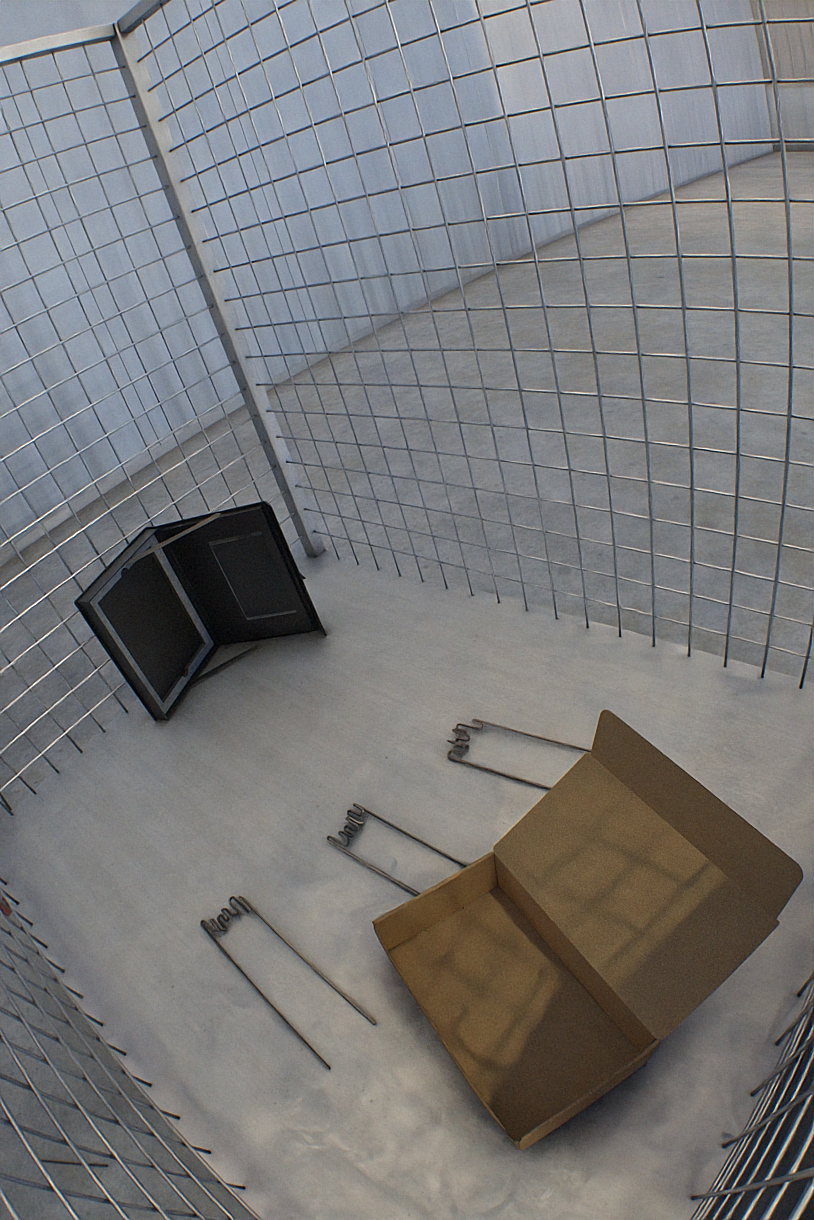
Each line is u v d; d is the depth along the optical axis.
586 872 0.531
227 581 0.988
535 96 3.786
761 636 1.028
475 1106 0.464
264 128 2.462
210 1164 0.459
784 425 1.543
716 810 0.463
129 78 0.715
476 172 0.571
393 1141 0.454
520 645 0.900
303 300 2.904
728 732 0.693
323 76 0.585
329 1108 0.488
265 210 2.606
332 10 2.474
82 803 0.868
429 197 3.322
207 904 0.693
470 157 0.560
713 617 1.095
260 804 0.794
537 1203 0.386
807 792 0.603
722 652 1.028
